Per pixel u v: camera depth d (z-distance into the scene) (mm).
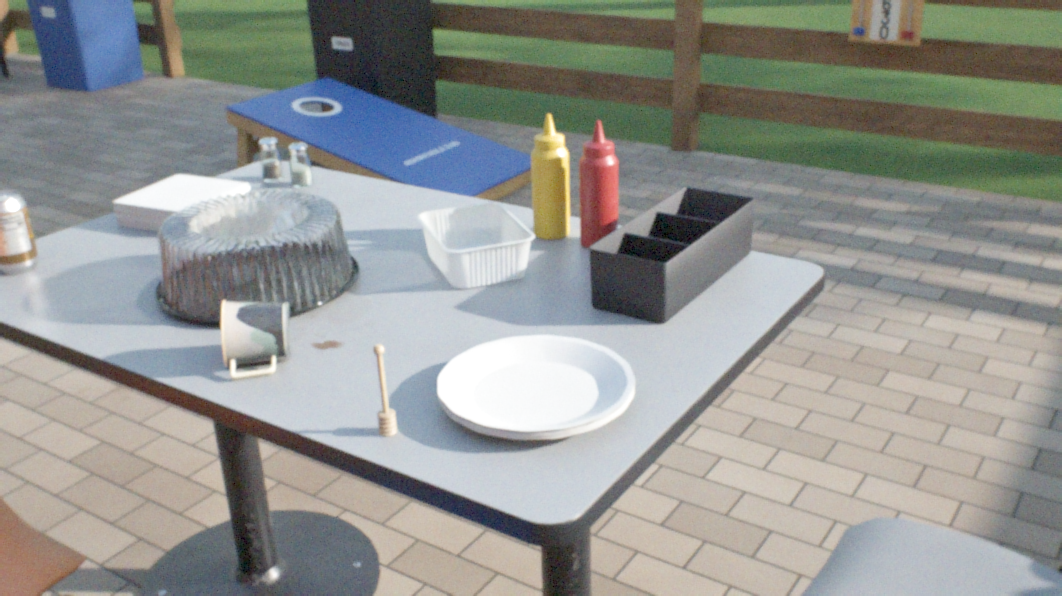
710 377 1272
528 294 1514
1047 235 3625
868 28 3984
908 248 3562
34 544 1501
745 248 1596
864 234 3694
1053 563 2064
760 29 4366
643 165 4516
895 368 2803
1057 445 2442
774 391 2714
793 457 2434
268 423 1212
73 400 2800
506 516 1037
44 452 2568
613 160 1613
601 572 2086
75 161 4874
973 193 4043
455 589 2055
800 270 1559
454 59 5318
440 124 4580
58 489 2419
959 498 2268
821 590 1360
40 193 4451
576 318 1435
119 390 2842
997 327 3002
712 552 2131
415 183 4031
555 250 1665
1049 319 3037
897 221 3798
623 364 1251
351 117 4521
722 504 2278
